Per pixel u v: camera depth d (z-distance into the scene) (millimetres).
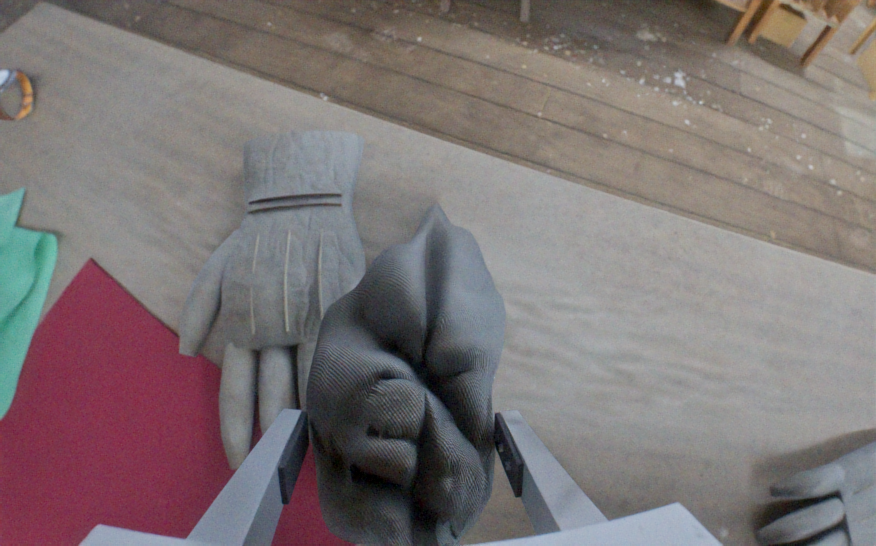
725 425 259
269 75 1251
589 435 240
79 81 280
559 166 1314
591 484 221
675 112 1596
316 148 281
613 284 309
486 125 1342
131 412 165
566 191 349
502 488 210
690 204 1346
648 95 1616
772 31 2139
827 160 1677
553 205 338
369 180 311
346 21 1485
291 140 278
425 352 122
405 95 1337
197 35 1271
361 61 1384
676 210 1319
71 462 133
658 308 305
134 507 136
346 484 95
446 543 96
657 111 1573
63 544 105
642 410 256
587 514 81
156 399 176
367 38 1454
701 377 278
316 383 109
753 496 230
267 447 87
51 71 275
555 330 278
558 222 330
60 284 188
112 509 129
